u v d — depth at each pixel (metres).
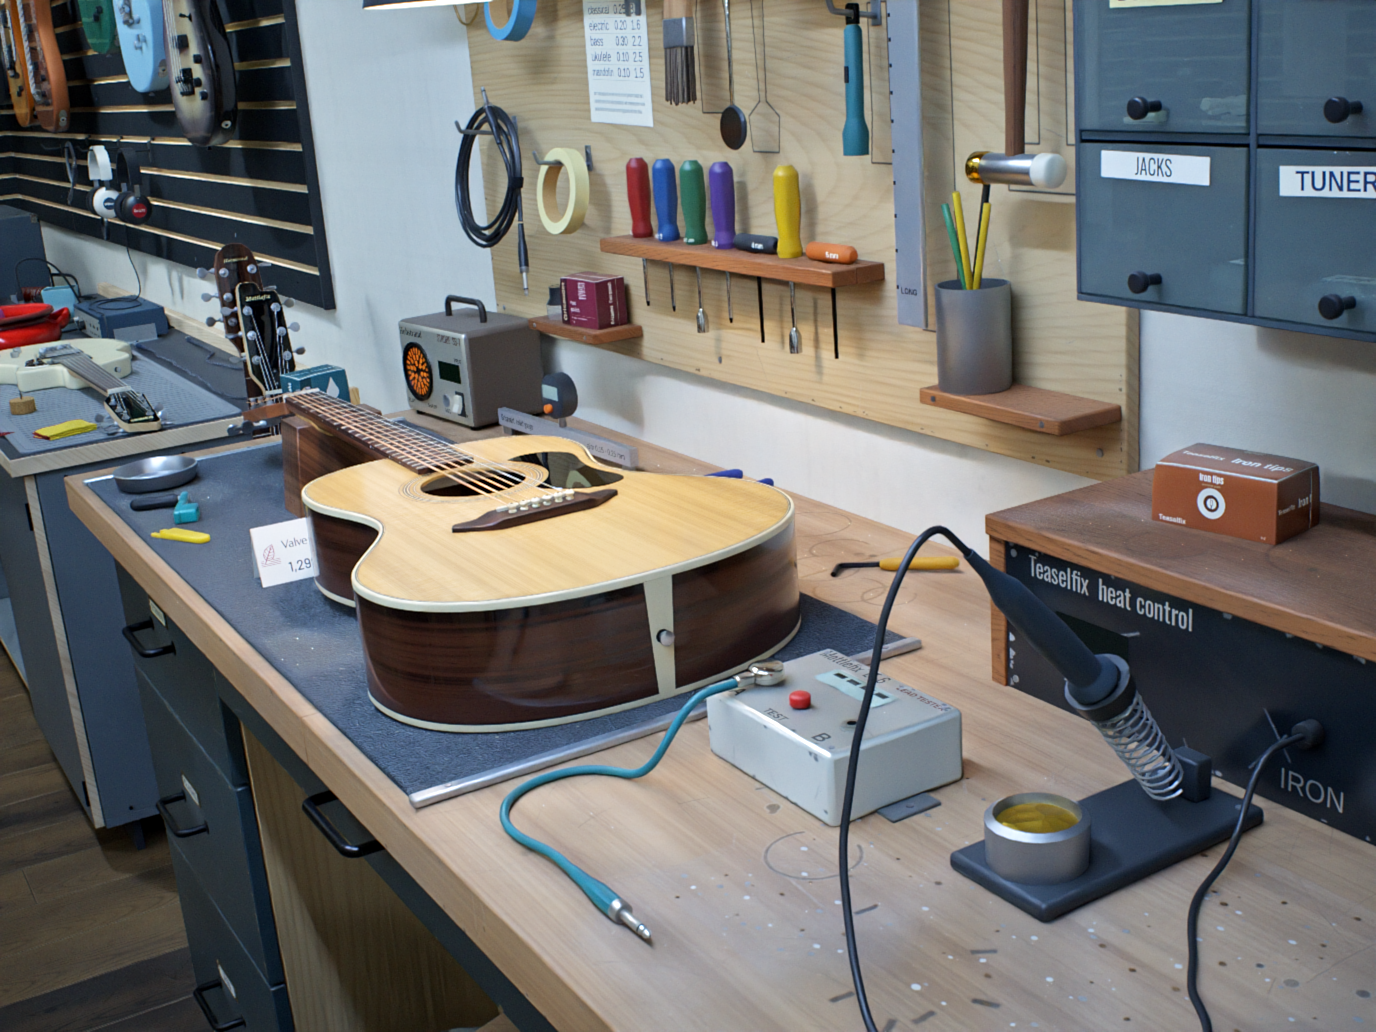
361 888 1.861
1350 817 0.957
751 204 1.690
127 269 4.536
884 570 1.492
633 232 1.843
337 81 2.734
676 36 1.656
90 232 4.799
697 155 1.761
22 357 3.488
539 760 1.136
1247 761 1.020
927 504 1.566
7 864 3.027
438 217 2.474
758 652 1.278
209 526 1.786
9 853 3.070
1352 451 1.126
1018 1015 0.816
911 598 1.415
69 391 3.291
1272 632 0.980
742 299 1.745
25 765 3.467
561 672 1.183
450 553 1.275
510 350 2.154
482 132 2.111
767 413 1.781
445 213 2.447
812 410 1.703
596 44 1.899
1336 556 1.041
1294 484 1.072
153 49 3.211
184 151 3.641
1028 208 1.333
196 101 3.006
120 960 2.667
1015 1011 0.819
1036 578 1.160
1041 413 1.281
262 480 1.967
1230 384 1.209
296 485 1.785
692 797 1.079
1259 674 0.996
